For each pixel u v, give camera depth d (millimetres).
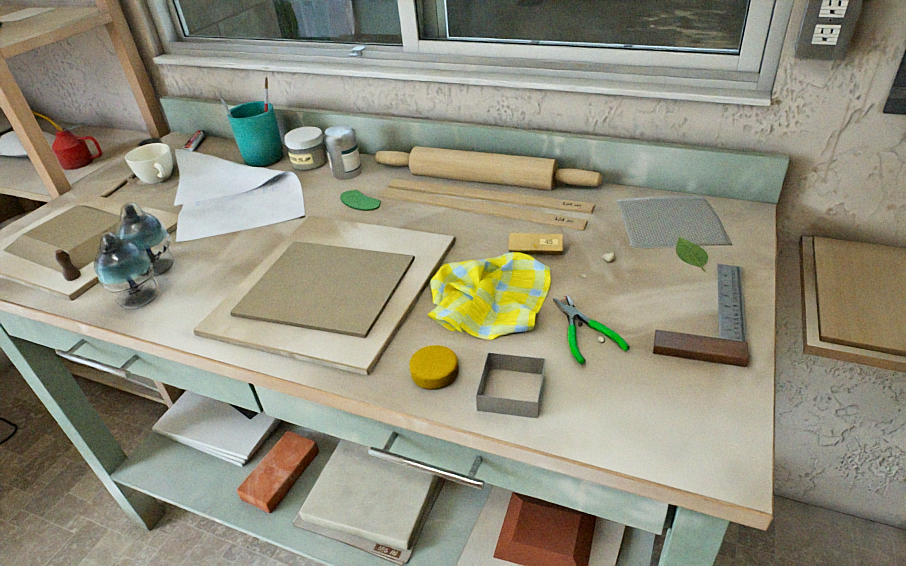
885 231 1090
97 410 2020
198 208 1239
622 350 834
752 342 828
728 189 1116
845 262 1060
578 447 713
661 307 898
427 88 1271
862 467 1435
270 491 1374
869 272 1033
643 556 1234
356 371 833
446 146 1293
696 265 971
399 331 899
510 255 1001
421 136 1301
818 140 1043
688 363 806
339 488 1368
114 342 964
